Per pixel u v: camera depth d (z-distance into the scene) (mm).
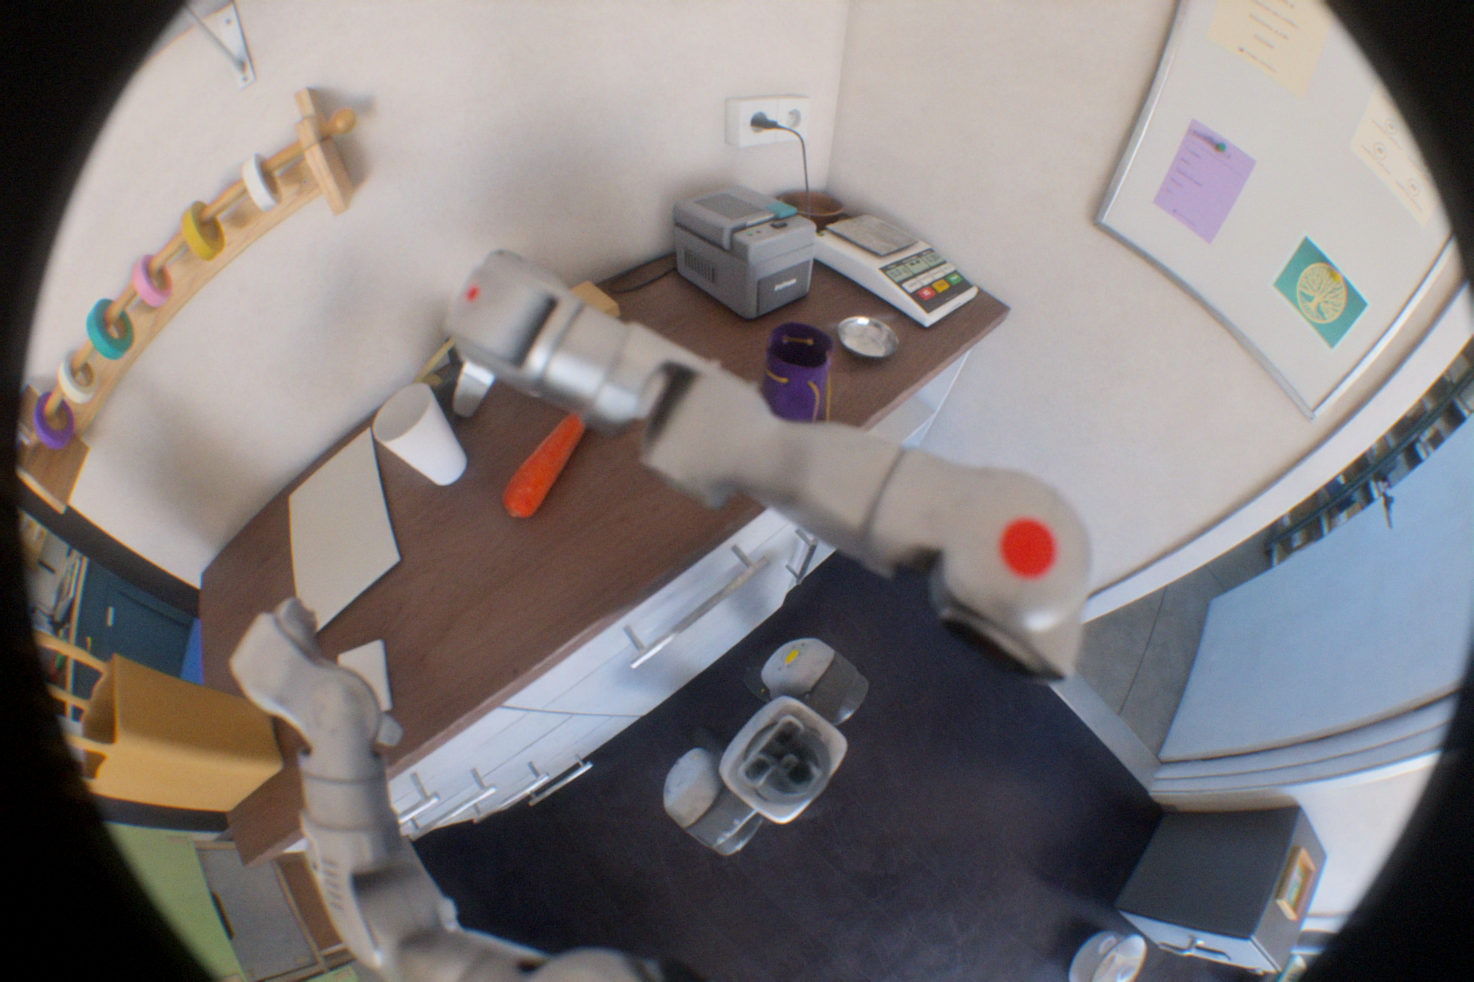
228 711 164
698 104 500
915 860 818
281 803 175
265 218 197
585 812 876
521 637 330
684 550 386
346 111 173
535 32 282
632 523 399
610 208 553
